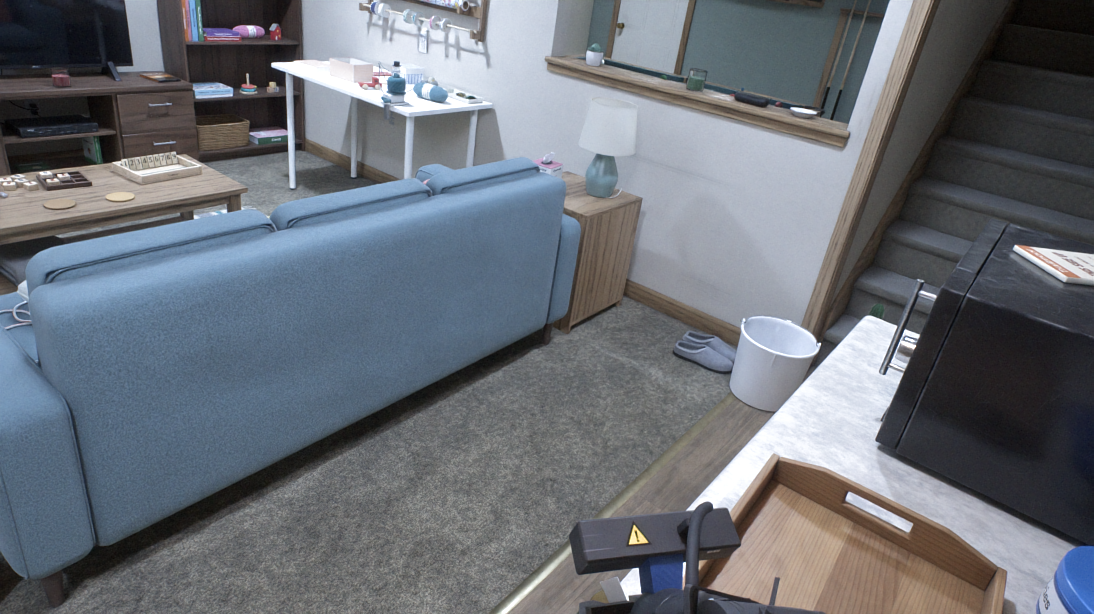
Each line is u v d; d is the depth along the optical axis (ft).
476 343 8.090
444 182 7.344
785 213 9.547
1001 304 2.997
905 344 3.405
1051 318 2.929
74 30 12.297
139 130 13.019
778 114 9.165
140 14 13.563
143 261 5.081
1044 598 2.663
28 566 4.861
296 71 12.526
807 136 9.049
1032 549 3.019
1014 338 2.986
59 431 4.638
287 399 6.101
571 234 8.877
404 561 6.111
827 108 20.637
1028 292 3.175
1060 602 2.554
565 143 11.609
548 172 9.806
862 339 4.640
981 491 3.239
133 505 5.312
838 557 2.774
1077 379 2.884
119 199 8.850
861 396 3.978
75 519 4.964
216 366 5.407
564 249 8.891
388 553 6.166
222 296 5.222
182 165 10.289
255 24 15.327
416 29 13.111
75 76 12.724
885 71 8.315
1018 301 3.056
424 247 6.790
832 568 2.717
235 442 5.823
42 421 4.532
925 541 2.805
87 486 5.012
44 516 4.775
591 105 9.652
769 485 3.114
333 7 14.474
